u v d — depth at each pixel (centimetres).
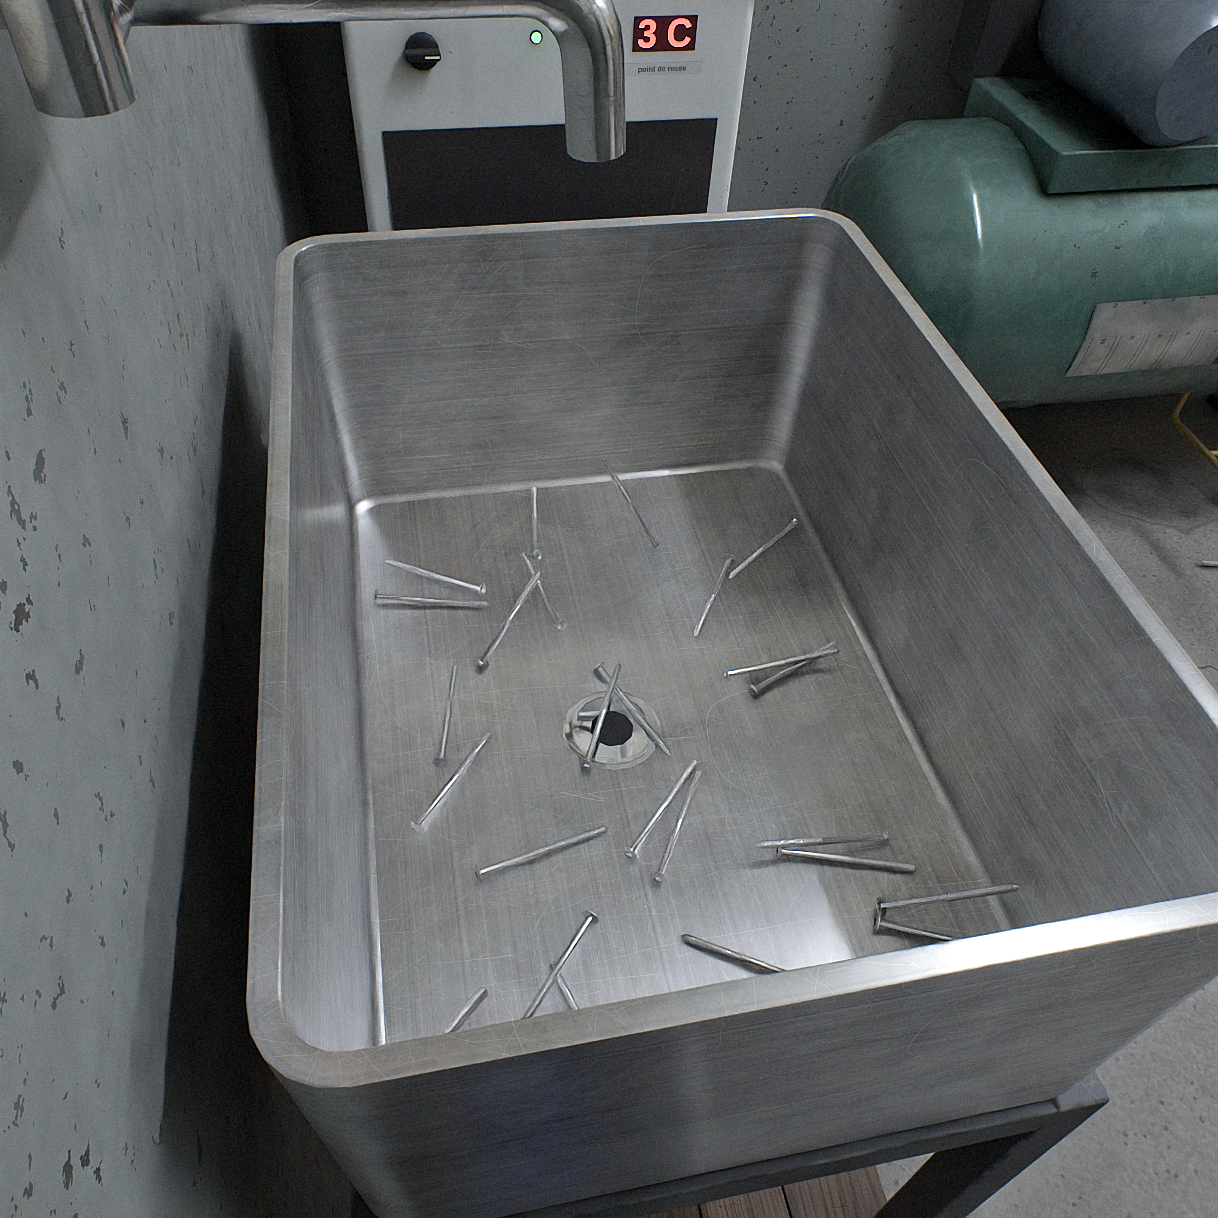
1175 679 48.1
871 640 80.1
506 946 62.3
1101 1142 113.8
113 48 26.3
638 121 114.8
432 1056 34.6
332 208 160.2
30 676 31.5
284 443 57.0
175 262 59.2
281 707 44.5
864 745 73.8
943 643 69.1
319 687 55.6
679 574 85.1
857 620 81.9
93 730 36.4
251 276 89.3
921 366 68.3
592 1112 41.8
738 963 62.2
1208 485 195.3
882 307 72.9
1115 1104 116.6
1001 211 133.1
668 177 120.3
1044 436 204.0
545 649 78.9
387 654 77.9
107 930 35.5
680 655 79.0
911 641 73.6
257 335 88.6
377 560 84.9
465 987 60.5
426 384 82.9
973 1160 69.5
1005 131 138.8
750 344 86.3
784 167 170.0
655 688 76.7
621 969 61.6
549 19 32.7
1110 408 211.6
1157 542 183.4
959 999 40.1
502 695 75.6
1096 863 55.3
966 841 68.4
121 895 37.3
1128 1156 112.9
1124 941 38.7
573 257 77.5
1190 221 137.6
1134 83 123.0
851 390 79.2
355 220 162.3
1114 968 41.1
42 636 32.8
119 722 39.4
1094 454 200.6
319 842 48.6
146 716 43.0
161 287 54.9
